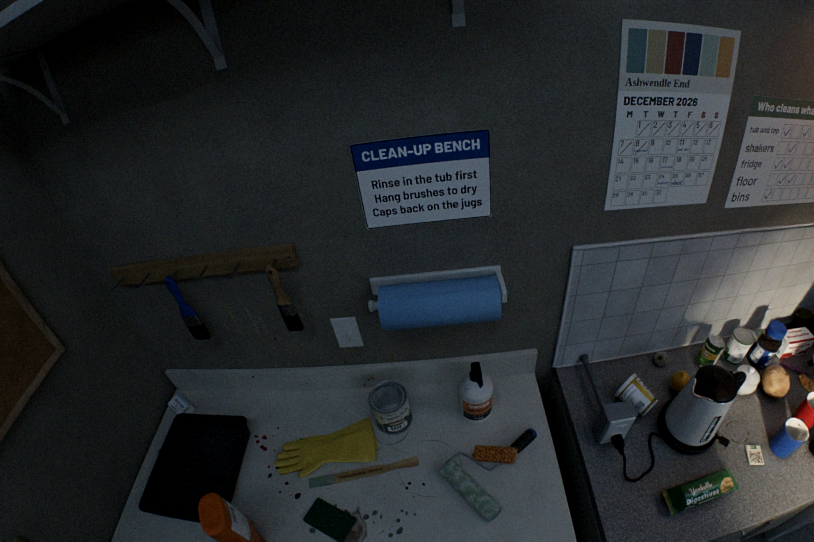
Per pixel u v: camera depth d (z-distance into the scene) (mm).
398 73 656
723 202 803
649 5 559
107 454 853
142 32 574
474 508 805
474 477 893
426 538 778
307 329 1042
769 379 854
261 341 1075
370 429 1029
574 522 937
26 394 624
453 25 602
